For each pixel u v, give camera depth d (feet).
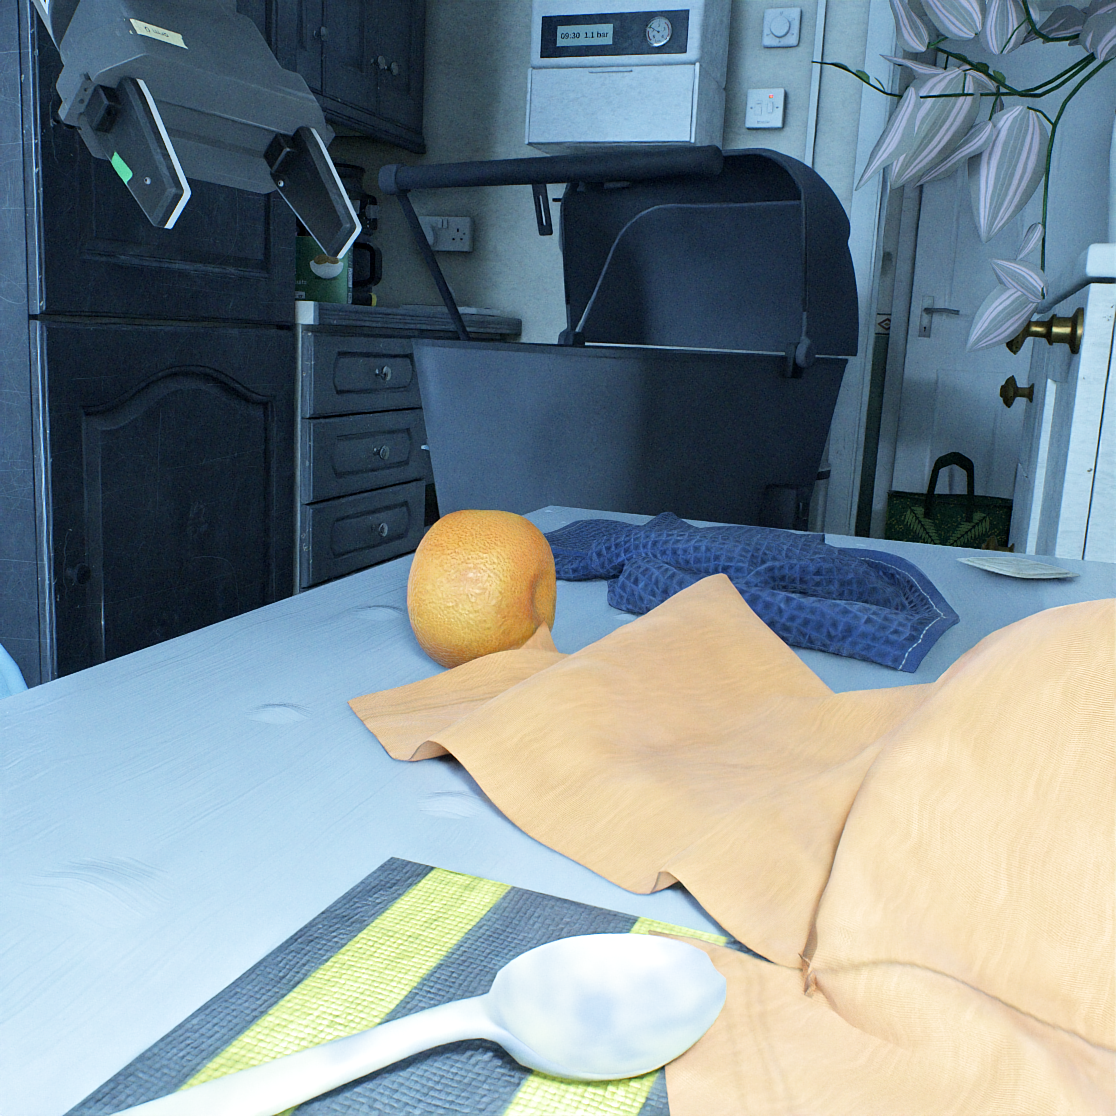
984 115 13.337
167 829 0.934
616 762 1.010
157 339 5.634
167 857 0.886
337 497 7.369
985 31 2.478
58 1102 0.606
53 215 4.922
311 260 7.178
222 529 6.305
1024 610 1.910
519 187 9.601
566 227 6.806
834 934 0.702
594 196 6.908
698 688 1.213
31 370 4.980
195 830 0.935
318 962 0.743
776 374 6.040
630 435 5.154
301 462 6.947
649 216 7.163
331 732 1.175
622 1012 0.677
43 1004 0.691
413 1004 0.703
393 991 0.715
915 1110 0.614
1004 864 0.733
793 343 6.039
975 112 2.449
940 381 13.943
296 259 7.177
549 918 0.814
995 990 0.685
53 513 5.107
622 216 7.162
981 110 13.340
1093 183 13.064
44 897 0.810
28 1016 0.678
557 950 0.689
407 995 0.712
